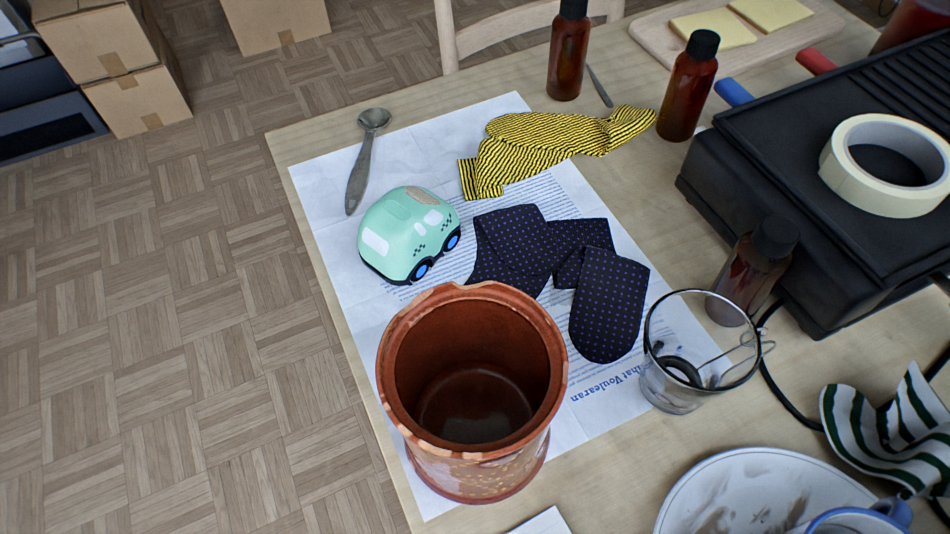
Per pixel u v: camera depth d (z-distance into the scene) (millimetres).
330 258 596
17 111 1645
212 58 2015
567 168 656
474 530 447
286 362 1351
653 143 675
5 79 1766
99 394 1321
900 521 357
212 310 1438
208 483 1201
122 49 1604
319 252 601
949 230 477
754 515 440
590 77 746
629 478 465
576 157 667
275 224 1586
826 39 775
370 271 585
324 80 1928
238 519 1160
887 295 518
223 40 2072
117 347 1387
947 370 508
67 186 1691
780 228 443
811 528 346
